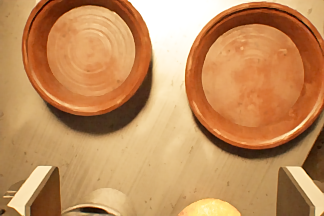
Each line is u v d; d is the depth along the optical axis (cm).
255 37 48.4
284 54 48.4
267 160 49.9
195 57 46.2
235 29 48.4
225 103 49.0
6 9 49.8
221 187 50.3
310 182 15.1
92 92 46.8
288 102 48.8
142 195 50.6
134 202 50.7
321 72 45.9
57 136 50.5
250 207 50.3
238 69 48.7
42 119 50.4
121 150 50.4
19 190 14.5
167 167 50.3
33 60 44.5
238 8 45.0
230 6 48.9
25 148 50.7
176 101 49.8
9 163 50.9
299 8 48.6
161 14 49.2
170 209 50.6
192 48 45.6
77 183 50.8
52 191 16.1
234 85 48.9
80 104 44.7
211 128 46.0
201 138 50.0
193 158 50.2
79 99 45.7
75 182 50.8
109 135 50.3
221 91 48.9
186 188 50.4
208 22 45.5
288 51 48.4
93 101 45.4
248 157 49.9
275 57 48.5
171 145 50.1
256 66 48.6
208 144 50.0
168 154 50.2
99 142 50.4
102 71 46.6
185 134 50.0
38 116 50.4
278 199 17.0
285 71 48.6
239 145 46.2
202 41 46.0
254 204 50.3
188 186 50.4
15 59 50.1
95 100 45.7
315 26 48.7
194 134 50.0
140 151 50.3
